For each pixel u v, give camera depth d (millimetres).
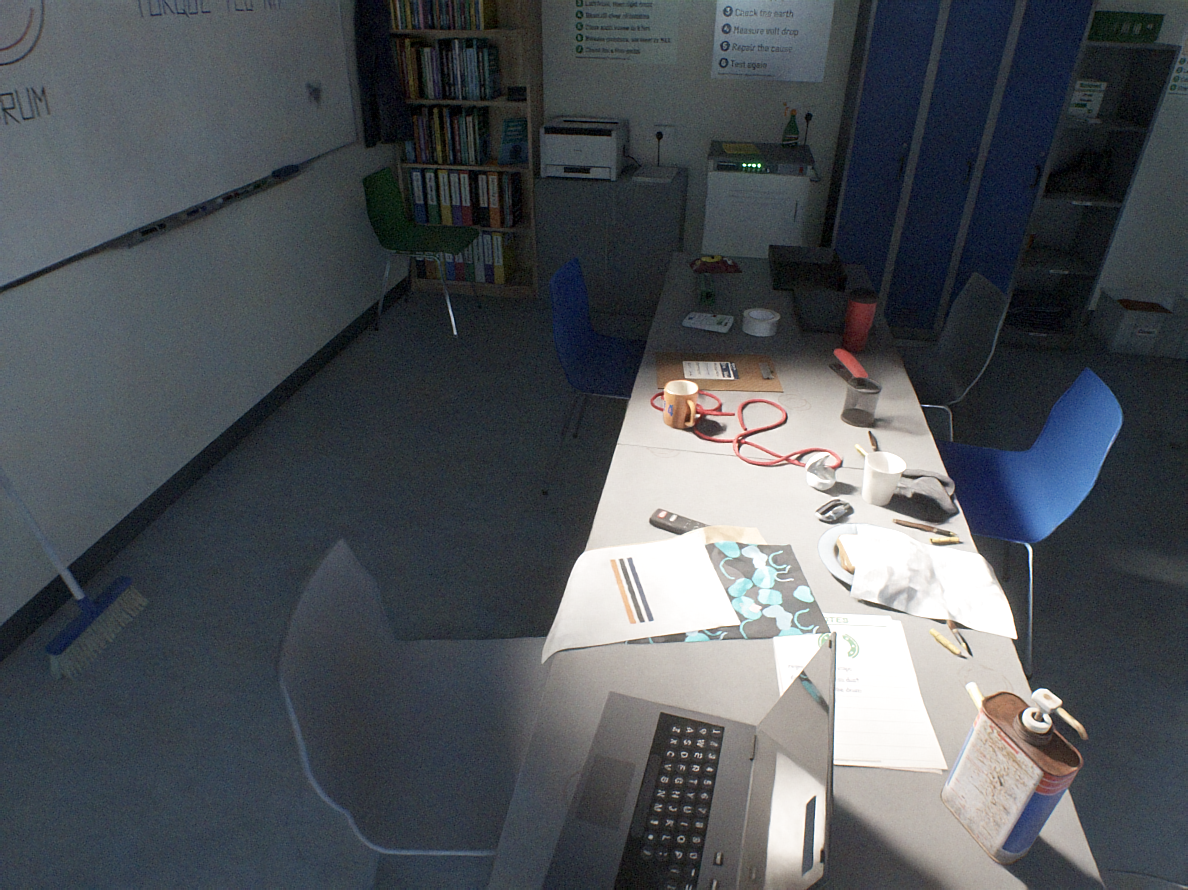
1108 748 1878
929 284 3898
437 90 4015
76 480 2289
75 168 2144
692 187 4294
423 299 4523
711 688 1141
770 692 1135
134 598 2270
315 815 1714
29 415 2099
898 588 1302
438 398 3451
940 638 1220
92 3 2129
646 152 4238
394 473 2923
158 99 2431
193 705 1971
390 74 3731
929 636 1234
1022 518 1963
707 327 2316
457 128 4109
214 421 2926
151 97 2400
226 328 2939
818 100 3938
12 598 2100
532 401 3435
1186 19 3449
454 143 4195
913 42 3342
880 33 3347
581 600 1295
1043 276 4175
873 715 1096
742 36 3833
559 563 2481
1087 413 1931
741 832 927
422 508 2731
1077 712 1975
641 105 4111
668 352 2171
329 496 2788
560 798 983
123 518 2500
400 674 1479
